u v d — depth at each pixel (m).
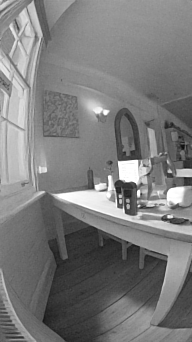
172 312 0.375
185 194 0.469
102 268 1.008
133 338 0.216
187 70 1.969
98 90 2.291
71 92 1.917
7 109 0.632
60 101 1.745
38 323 0.156
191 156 3.657
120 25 1.119
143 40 1.385
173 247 0.336
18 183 0.738
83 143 2.027
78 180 1.937
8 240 0.496
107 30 1.221
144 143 3.125
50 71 1.677
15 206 0.567
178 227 0.340
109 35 1.321
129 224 0.454
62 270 0.980
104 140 2.312
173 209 0.490
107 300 0.628
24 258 0.586
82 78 2.064
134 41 1.427
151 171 0.528
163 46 1.449
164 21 0.903
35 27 0.781
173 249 0.335
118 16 0.950
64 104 1.786
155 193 0.799
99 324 0.397
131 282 0.790
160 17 0.843
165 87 2.777
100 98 2.311
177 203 0.475
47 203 1.612
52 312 0.481
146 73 2.272
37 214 0.928
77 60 1.839
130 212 0.500
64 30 1.146
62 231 1.168
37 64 0.973
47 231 1.549
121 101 2.696
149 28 1.114
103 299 0.640
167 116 4.493
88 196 0.906
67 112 1.816
